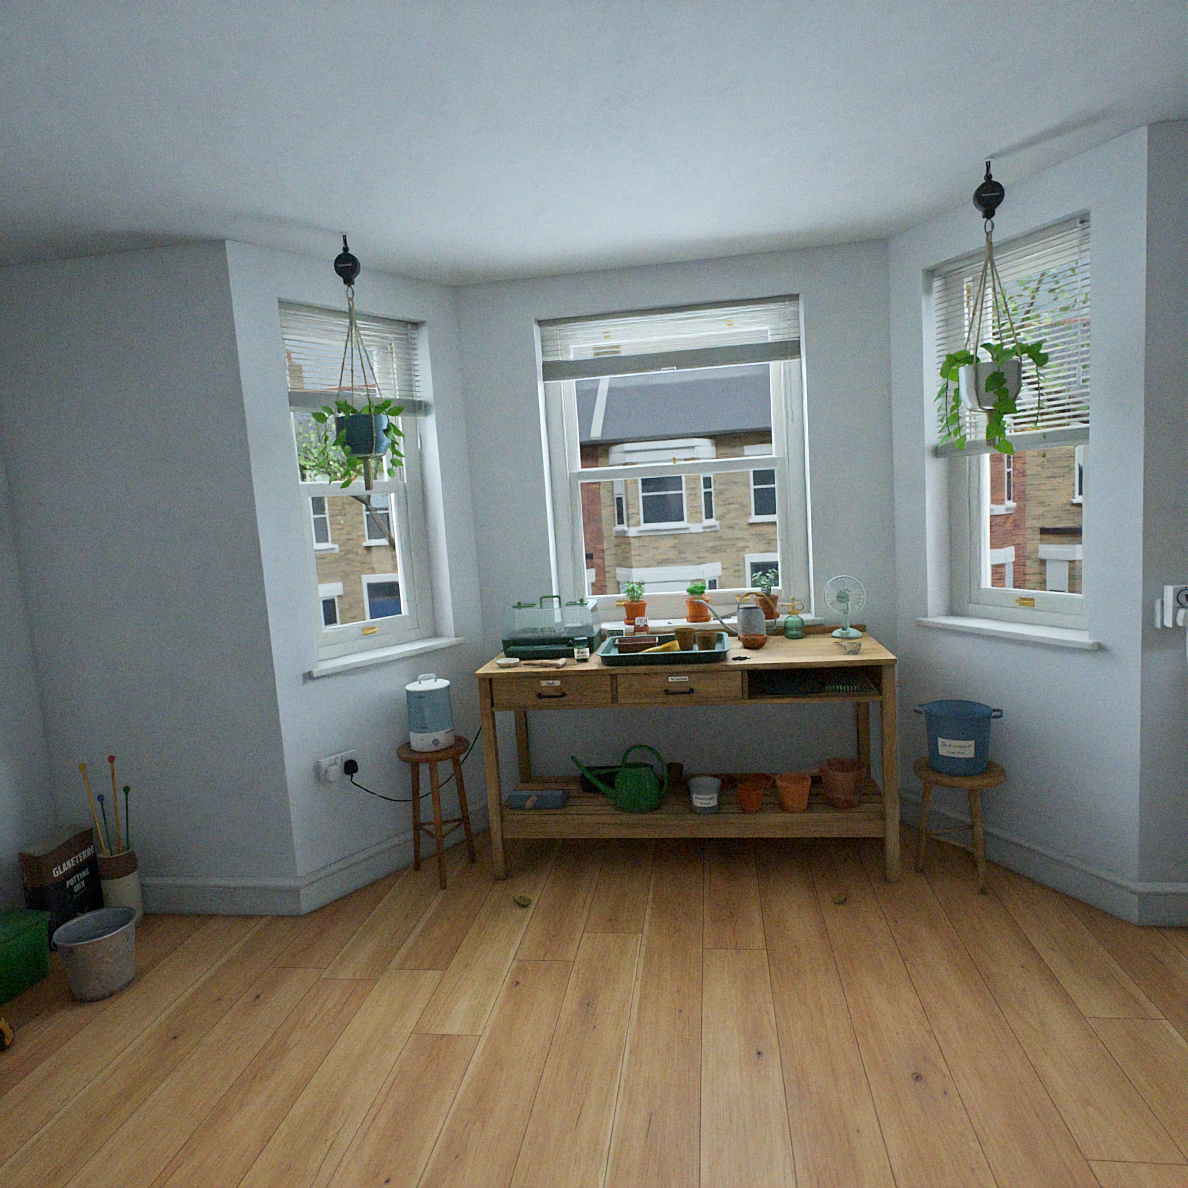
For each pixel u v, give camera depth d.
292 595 2.780
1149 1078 1.811
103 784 2.889
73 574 2.802
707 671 2.771
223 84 1.675
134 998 2.384
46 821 2.888
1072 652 2.531
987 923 2.484
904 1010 2.100
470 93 1.776
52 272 2.674
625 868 3.017
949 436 2.440
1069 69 1.845
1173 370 2.233
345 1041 2.124
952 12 1.589
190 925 2.802
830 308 3.090
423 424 3.284
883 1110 1.770
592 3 1.485
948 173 2.424
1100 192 2.301
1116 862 2.472
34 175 2.036
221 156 1.999
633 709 3.398
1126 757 2.408
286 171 2.109
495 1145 1.744
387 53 1.602
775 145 2.147
